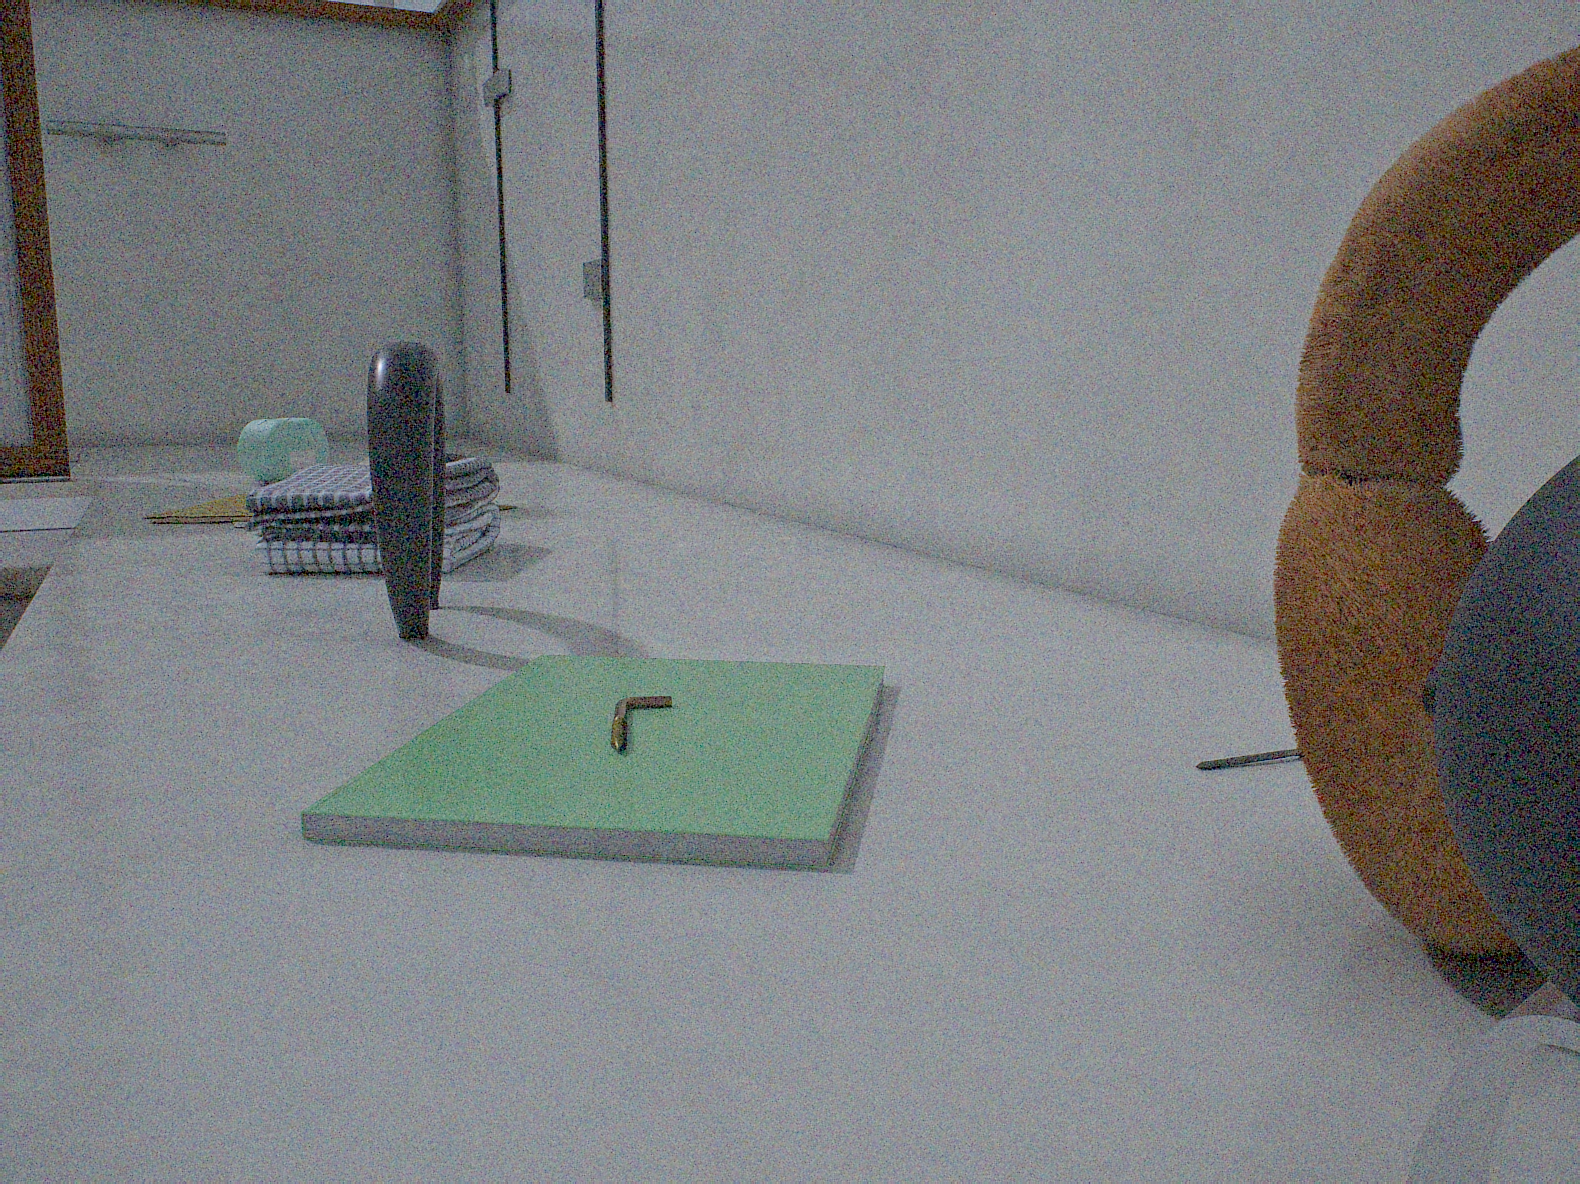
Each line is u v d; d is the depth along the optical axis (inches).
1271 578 27.81
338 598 32.95
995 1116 10.26
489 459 81.15
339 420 100.24
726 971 12.71
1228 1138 9.97
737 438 53.90
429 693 23.45
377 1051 11.23
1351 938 13.45
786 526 47.66
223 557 39.93
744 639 28.07
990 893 14.59
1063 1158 9.72
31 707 22.48
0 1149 9.83
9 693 23.43
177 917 13.95
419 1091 10.61
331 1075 10.85
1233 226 28.02
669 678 23.02
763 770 17.80
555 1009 11.96
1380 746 11.67
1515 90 11.98
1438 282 12.49
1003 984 12.45
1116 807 17.43
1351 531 12.51
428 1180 9.46
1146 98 30.16
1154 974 12.66
